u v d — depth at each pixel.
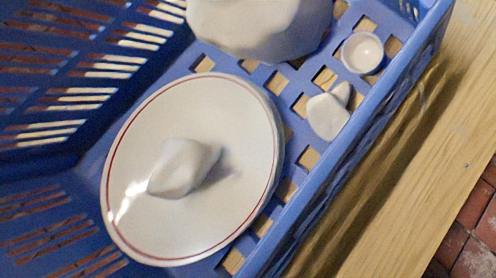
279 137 0.354
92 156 0.378
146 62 0.389
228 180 0.347
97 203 0.356
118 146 0.349
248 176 0.344
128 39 0.351
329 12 0.414
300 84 0.399
